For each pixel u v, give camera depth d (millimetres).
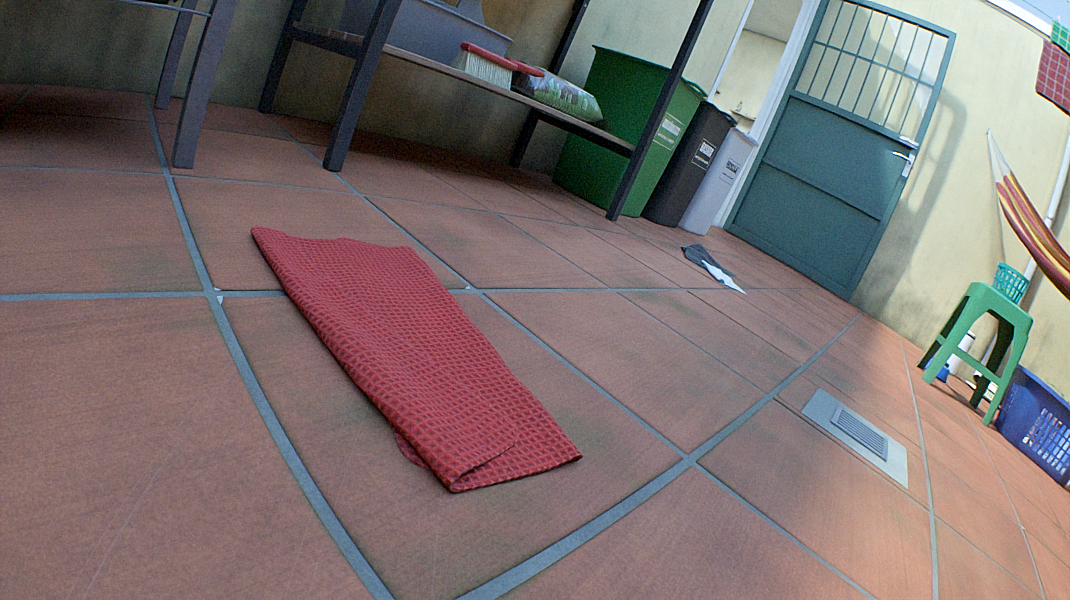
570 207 1419
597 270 887
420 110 1406
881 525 421
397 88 1312
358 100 765
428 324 443
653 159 1658
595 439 393
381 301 449
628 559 280
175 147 531
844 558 348
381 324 407
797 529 370
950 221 2548
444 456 284
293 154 809
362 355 341
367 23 896
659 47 1998
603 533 296
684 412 502
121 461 184
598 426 413
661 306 843
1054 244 1698
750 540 336
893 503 479
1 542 101
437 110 1447
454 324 458
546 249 874
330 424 288
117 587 130
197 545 172
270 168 689
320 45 843
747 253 2603
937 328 2631
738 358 753
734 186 3496
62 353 212
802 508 405
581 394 453
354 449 278
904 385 1213
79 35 638
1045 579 392
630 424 436
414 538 237
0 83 548
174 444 213
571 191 1733
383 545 225
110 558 139
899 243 2797
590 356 538
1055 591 361
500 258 723
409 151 1259
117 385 222
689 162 1840
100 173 429
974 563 396
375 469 271
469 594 220
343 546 215
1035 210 1840
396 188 860
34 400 173
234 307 348
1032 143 2066
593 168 1669
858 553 361
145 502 174
